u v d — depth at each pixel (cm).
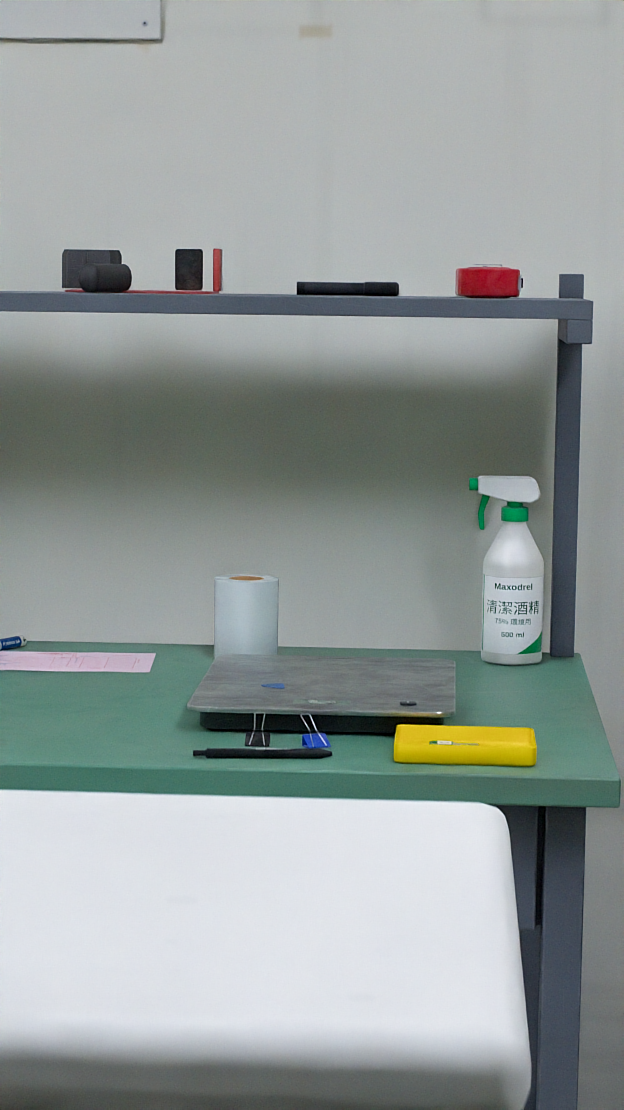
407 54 297.9
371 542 305.8
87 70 300.5
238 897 102.0
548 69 297.1
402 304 271.0
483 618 290.8
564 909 231.5
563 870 231.1
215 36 299.1
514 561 287.3
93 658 290.0
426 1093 84.0
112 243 303.1
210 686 255.2
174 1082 84.5
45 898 101.4
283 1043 84.5
